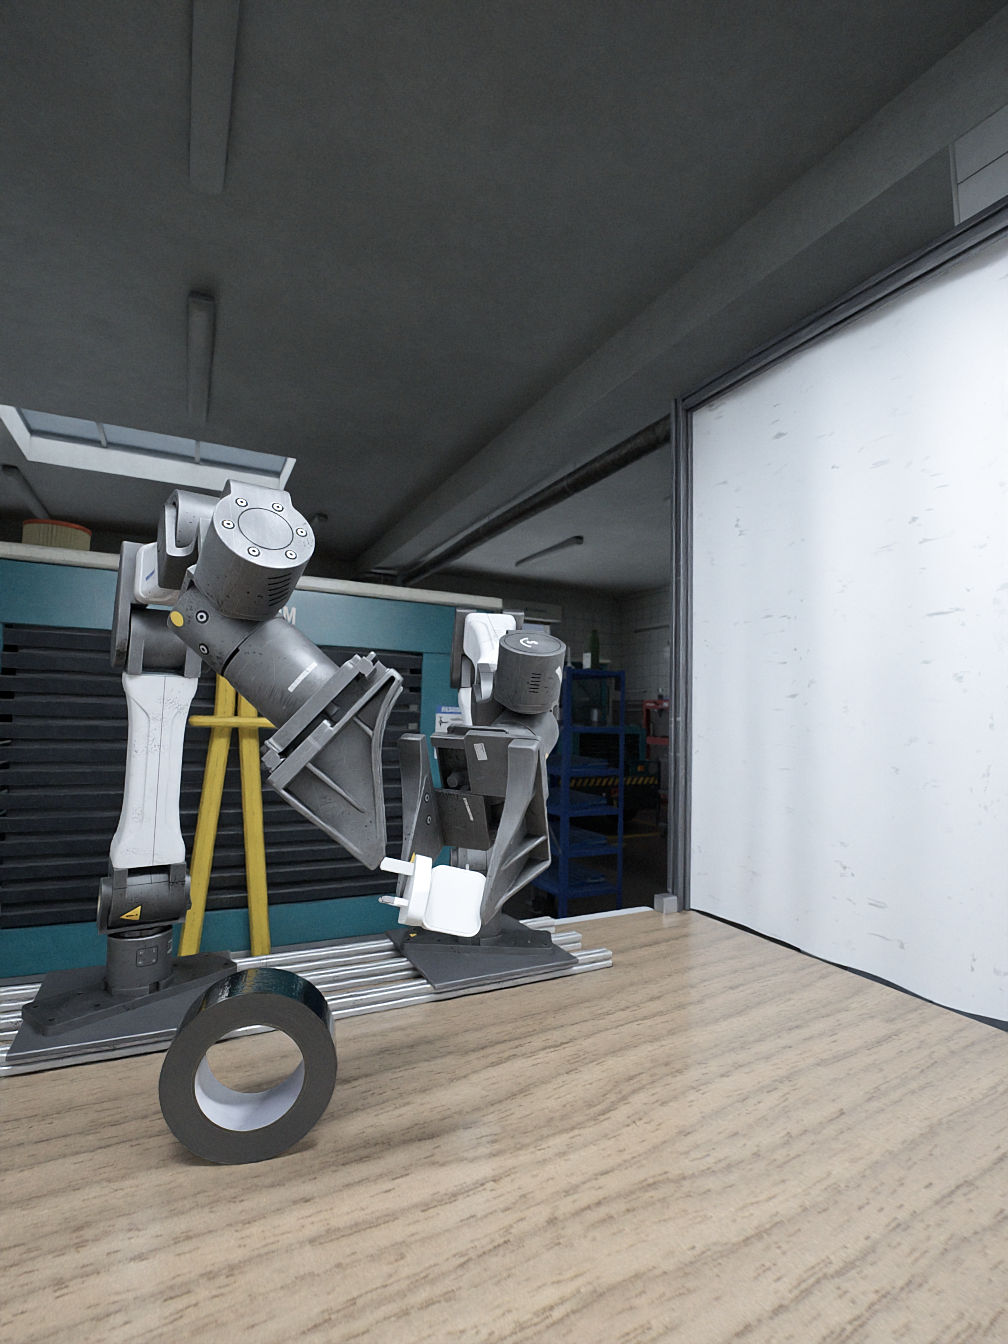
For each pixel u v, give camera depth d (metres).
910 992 1.494
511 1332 0.325
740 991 0.766
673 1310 0.340
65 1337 0.309
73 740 1.407
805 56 1.983
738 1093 0.552
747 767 1.035
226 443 5.170
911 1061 0.605
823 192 2.357
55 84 2.119
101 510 7.007
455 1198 0.422
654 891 4.539
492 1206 0.415
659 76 2.076
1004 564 0.718
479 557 8.781
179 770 0.640
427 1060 0.596
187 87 2.141
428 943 0.809
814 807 0.904
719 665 1.094
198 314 3.301
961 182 1.910
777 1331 0.327
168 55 2.026
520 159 2.428
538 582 10.322
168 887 0.636
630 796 6.907
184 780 1.479
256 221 2.771
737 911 1.034
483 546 8.202
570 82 2.109
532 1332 0.326
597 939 0.942
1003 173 1.801
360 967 0.768
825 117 2.195
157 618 0.620
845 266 2.518
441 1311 0.337
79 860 1.400
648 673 10.661
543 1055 0.611
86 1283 0.342
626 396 3.643
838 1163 0.461
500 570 9.538
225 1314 0.329
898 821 0.804
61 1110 0.496
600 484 5.905
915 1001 0.740
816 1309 0.340
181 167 2.480
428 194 2.610
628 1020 0.687
